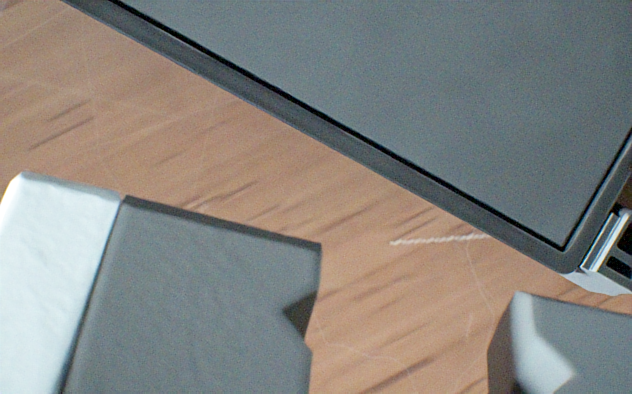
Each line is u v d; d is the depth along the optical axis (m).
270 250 0.063
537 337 0.063
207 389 0.055
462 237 0.145
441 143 0.132
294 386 0.056
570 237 0.138
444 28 0.129
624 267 0.141
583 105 0.135
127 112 0.133
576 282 0.145
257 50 0.125
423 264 0.144
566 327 0.064
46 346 0.054
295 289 0.061
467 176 0.133
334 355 0.144
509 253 0.147
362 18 0.127
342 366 0.145
